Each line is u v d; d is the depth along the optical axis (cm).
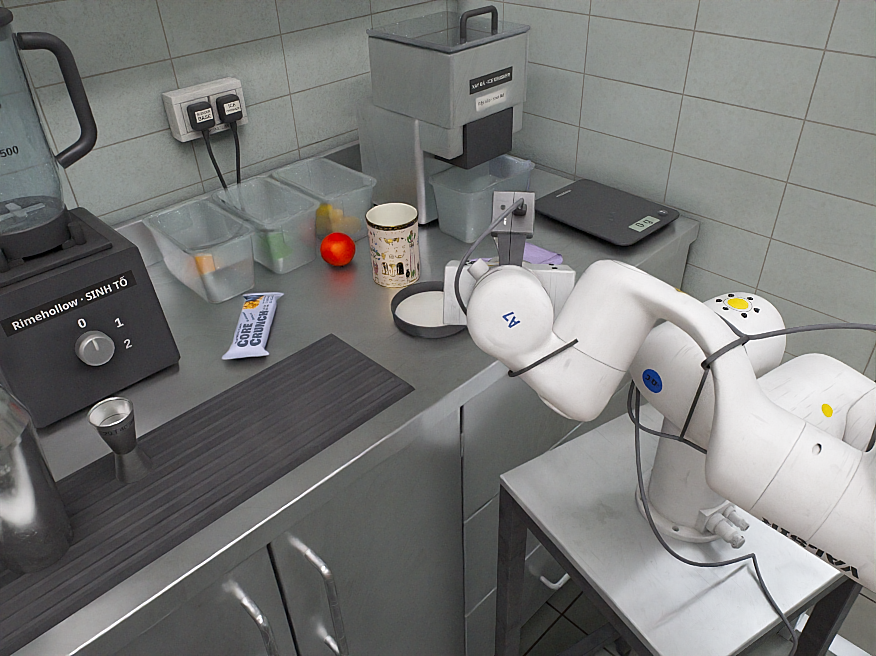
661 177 124.6
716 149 115.0
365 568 89.3
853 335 112.1
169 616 67.1
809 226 109.5
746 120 109.4
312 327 97.8
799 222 110.4
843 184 103.3
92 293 81.3
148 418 83.2
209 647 73.3
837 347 114.9
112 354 82.8
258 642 79.1
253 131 119.6
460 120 105.0
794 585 79.9
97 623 61.4
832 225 107.0
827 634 95.5
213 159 110.8
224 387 87.5
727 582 80.4
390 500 87.0
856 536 47.3
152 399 86.0
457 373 88.4
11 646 59.3
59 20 92.5
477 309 57.3
